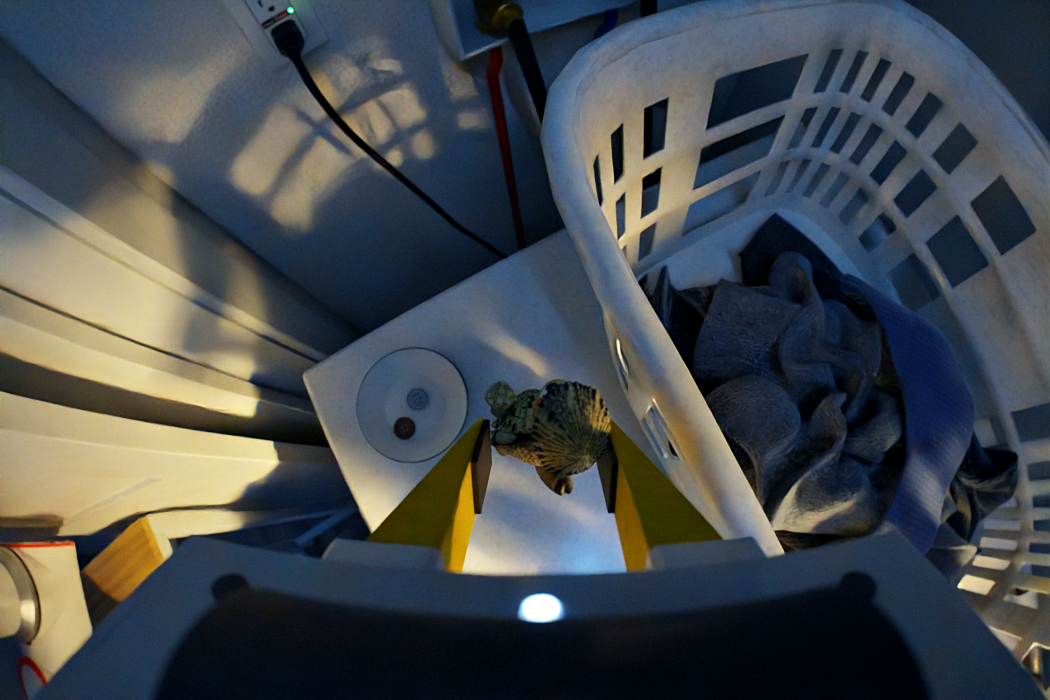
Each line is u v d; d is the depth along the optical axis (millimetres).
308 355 623
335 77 421
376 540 86
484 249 964
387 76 457
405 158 603
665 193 340
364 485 425
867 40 236
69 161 218
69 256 236
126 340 343
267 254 619
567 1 421
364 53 411
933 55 210
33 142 175
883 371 328
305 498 1022
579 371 434
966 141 378
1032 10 160
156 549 467
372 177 603
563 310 449
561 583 58
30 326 218
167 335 394
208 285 396
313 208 592
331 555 76
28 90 179
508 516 408
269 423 635
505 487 415
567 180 167
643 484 106
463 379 416
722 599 51
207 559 58
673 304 428
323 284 771
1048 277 202
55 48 186
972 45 279
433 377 435
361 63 421
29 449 203
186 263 368
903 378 300
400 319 462
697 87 244
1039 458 245
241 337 481
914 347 299
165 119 335
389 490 422
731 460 139
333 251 705
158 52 269
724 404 332
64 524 399
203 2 255
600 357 436
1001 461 292
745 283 423
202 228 460
